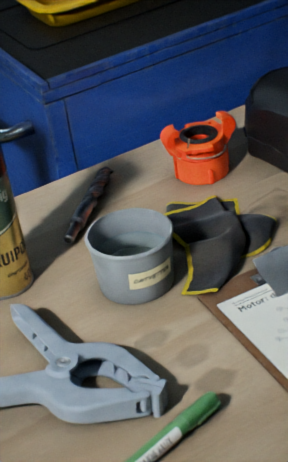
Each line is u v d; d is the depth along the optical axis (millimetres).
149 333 988
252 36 1389
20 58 1344
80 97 1283
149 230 1070
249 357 939
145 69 1317
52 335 957
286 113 1143
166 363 947
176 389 915
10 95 1374
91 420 874
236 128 1328
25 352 988
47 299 1059
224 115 1206
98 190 1206
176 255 1097
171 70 1341
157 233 1065
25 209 1222
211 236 1087
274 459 828
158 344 972
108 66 1284
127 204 1201
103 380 938
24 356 983
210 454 842
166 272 1023
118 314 1021
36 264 1117
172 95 1362
